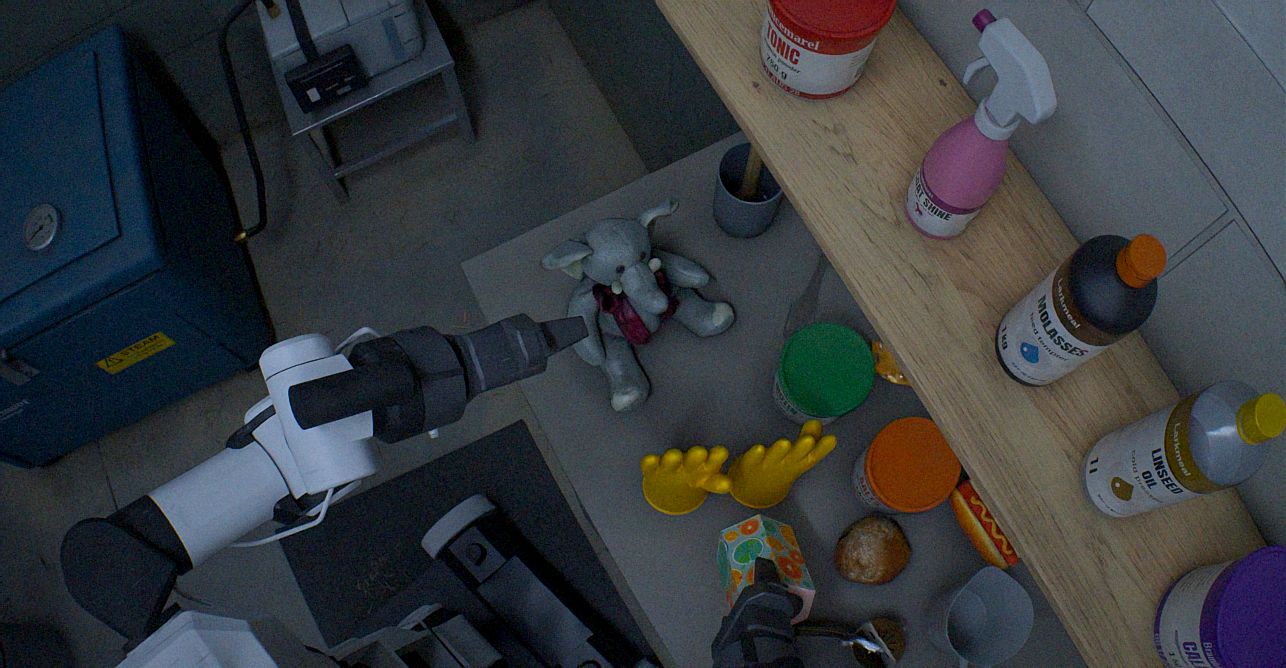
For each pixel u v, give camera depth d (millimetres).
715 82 907
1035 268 815
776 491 1053
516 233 2271
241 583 1749
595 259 1088
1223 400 590
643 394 1148
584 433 1157
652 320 1173
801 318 1253
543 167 2370
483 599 1640
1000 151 703
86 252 1346
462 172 2349
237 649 592
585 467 1133
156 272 1427
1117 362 768
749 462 931
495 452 1982
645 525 1098
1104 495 662
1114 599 651
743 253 1301
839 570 1056
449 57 2052
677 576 1065
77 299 1325
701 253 1298
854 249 817
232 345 1809
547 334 749
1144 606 645
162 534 652
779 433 1170
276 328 2092
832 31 787
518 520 1904
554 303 1247
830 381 1086
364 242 2230
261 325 1954
